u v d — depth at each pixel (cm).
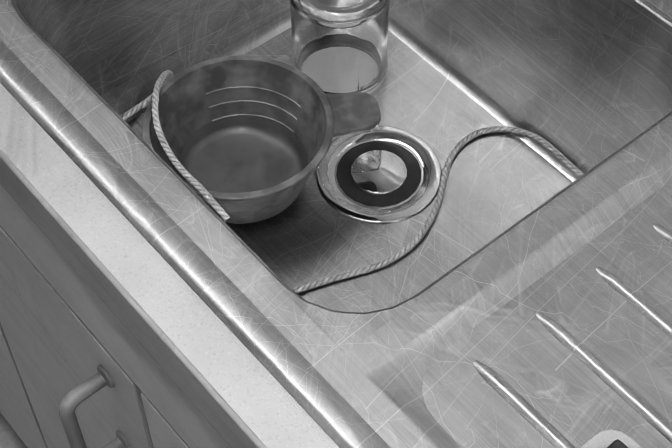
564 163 95.1
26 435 146.1
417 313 67.8
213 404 65.8
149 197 72.4
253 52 103.0
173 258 69.8
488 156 96.6
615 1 83.6
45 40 80.2
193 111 94.6
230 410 64.6
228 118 96.3
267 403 64.9
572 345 67.1
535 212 71.8
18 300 104.8
